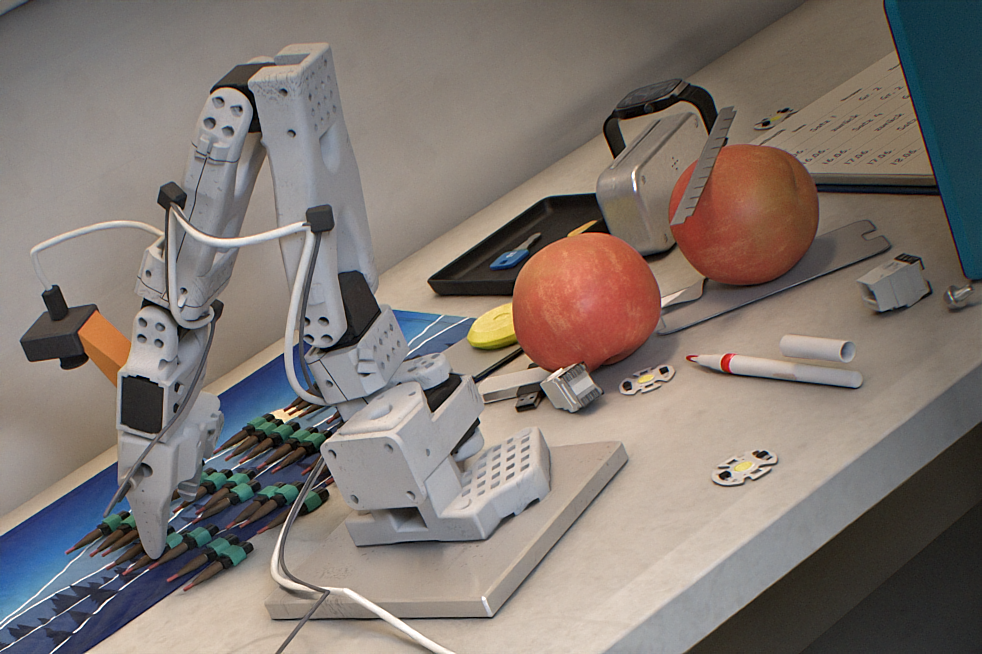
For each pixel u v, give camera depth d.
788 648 1.718
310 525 1.070
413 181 1.421
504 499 0.934
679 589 0.836
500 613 0.886
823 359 0.931
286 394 1.276
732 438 0.940
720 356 1.005
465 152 1.439
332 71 0.903
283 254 0.918
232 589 1.040
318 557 0.996
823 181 1.178
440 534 0.944
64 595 1.134
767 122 1.331
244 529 1.104
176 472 1.034
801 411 0.934
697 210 1.057
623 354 1.068
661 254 1.205
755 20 1.552
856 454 0.873
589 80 1.482
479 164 1.447
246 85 0.886
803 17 1.535
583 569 0.889
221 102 0.893
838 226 1.120
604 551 0.895
